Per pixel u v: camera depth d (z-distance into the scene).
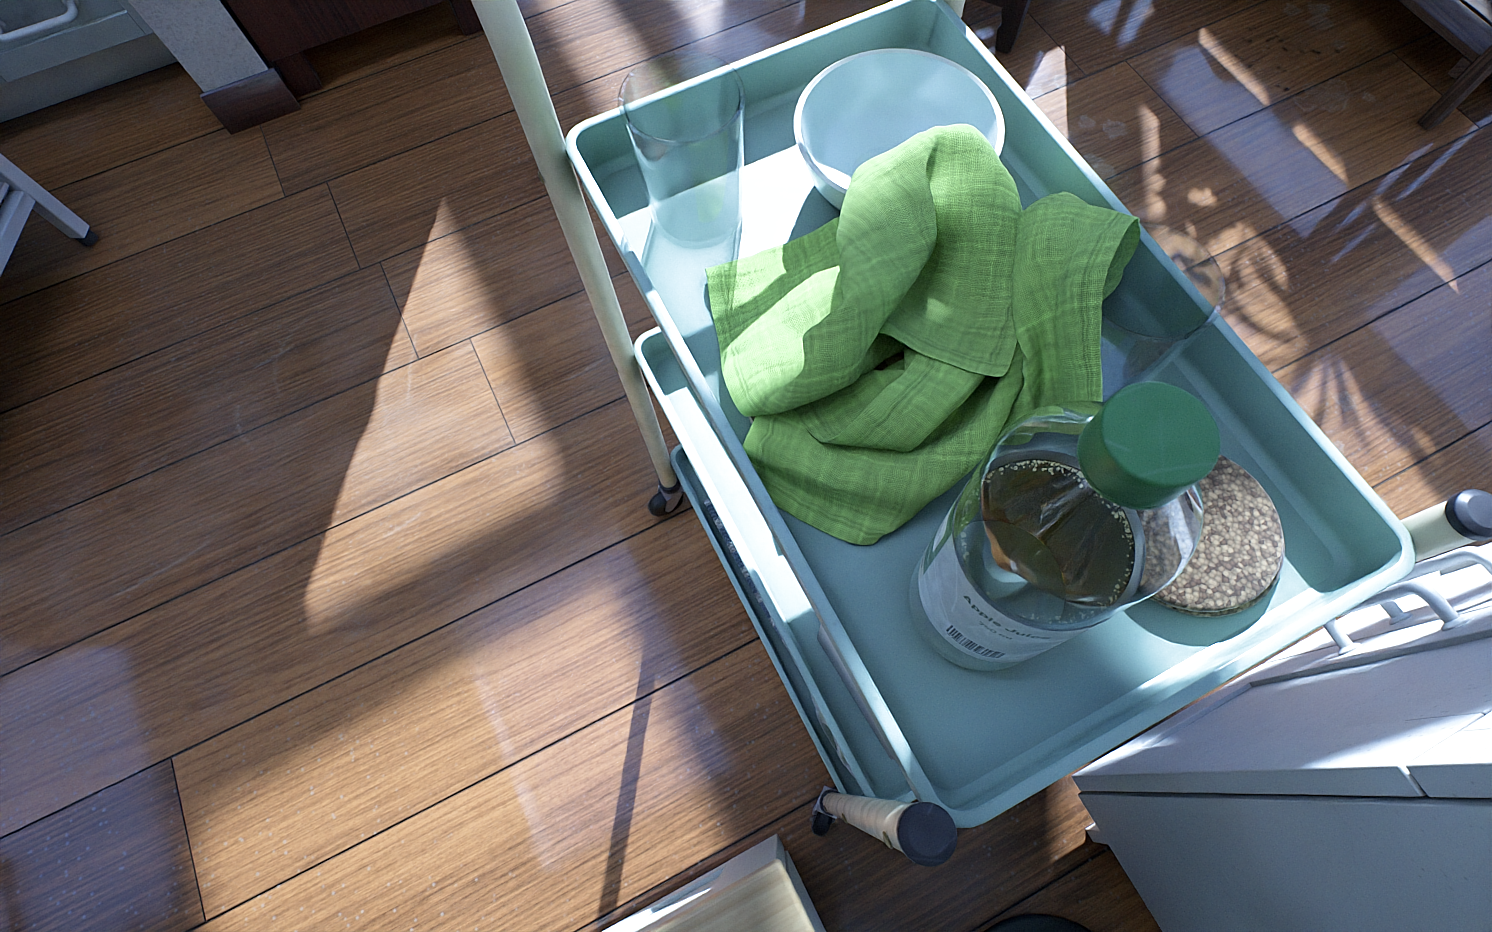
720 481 0.710
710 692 1.003
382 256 1.272
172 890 0.930
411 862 0.936
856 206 0.422
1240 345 0.424
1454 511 0.357
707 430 0.729
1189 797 0.650
